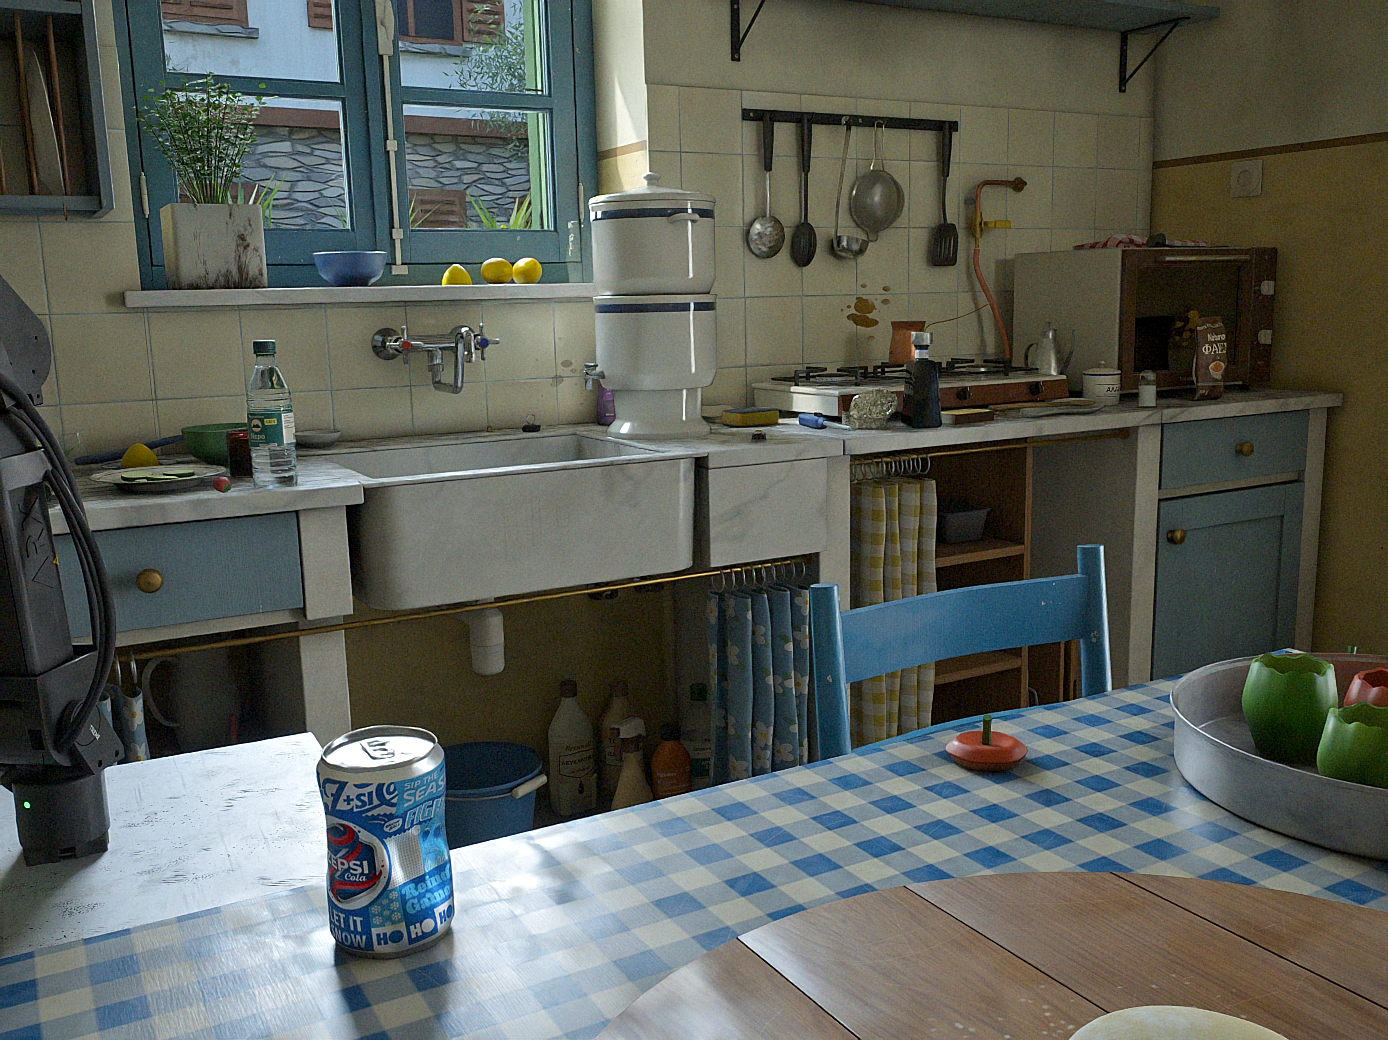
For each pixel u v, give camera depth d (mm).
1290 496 2930
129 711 1737
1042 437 2899
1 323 803
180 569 1746
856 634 1140
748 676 2236
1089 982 617
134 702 1735
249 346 2284
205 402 2261
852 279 2917
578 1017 636
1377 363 2862
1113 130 3252
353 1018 640
